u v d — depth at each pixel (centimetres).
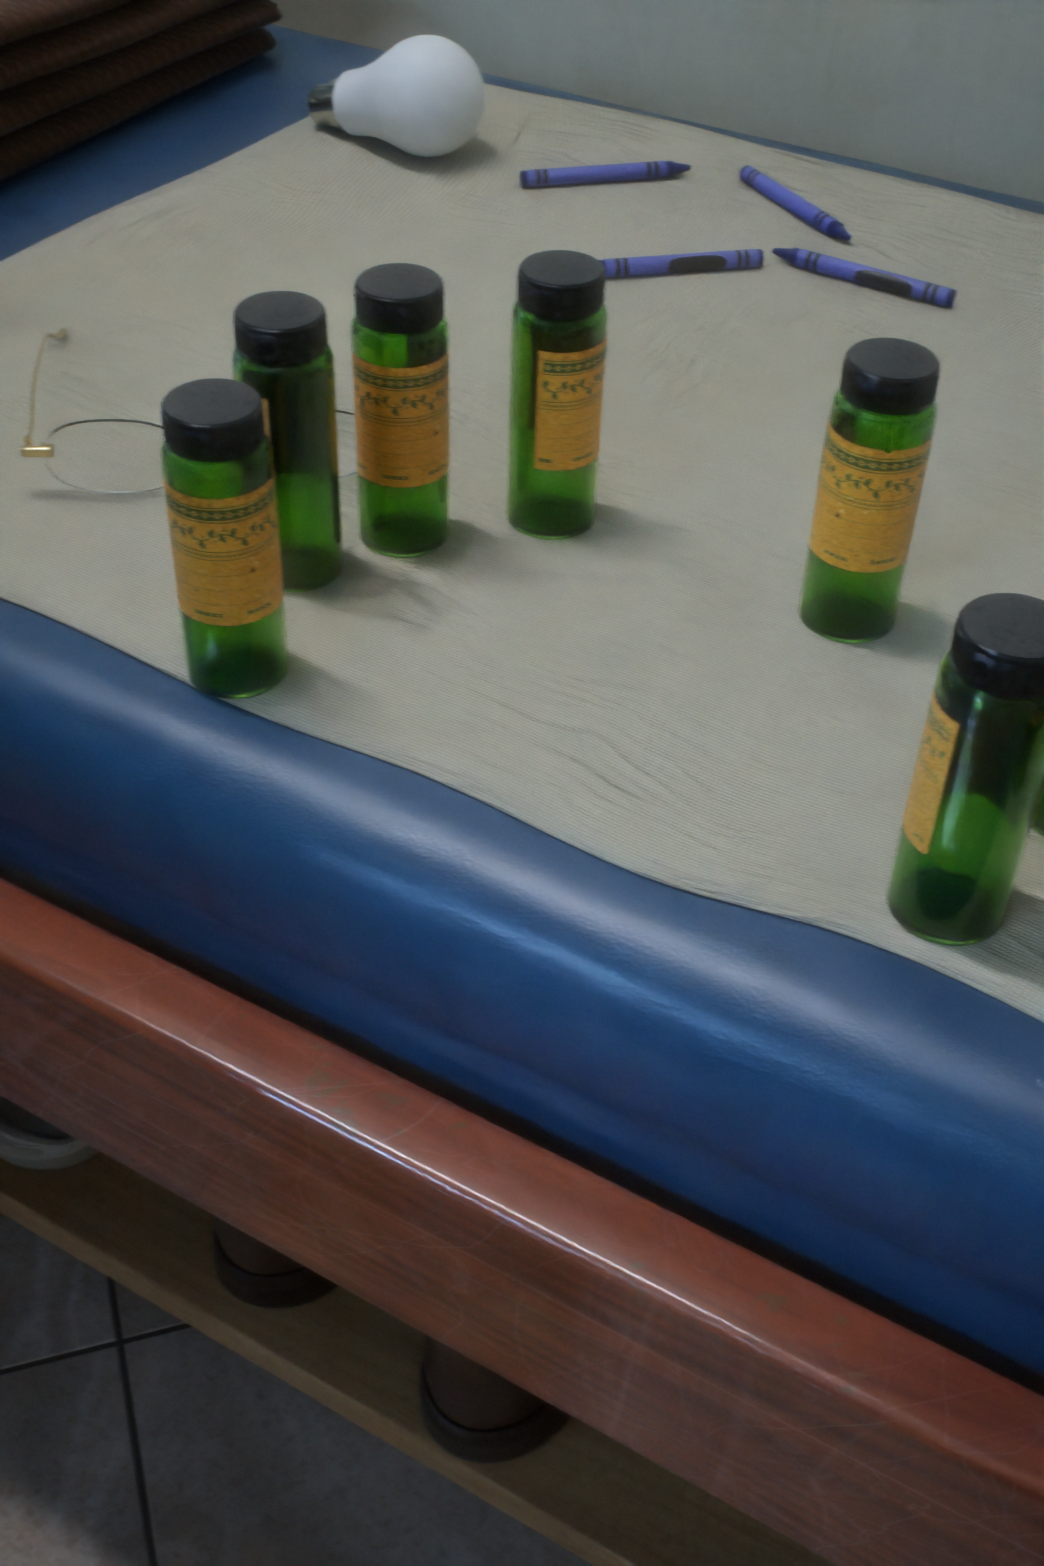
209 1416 90.5
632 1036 49.1
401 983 53.3
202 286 79.6
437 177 90.2
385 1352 79.7
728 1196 50.7
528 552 63.3
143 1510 86.7
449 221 85.9
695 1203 51.9
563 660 58.3
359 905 52.5
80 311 77.2
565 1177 51.8
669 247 84.2
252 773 54.1
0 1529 85.6
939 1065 45.7
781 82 102.1
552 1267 50.8
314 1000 56.5
